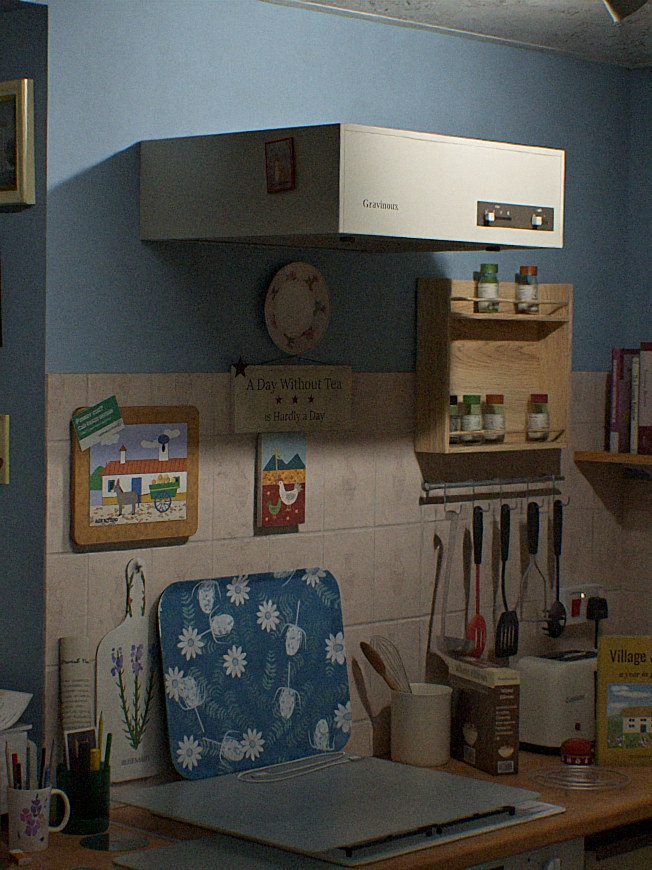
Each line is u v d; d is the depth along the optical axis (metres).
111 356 3.591
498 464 4.379
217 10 3.739
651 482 4.658
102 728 3.510
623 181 4.678
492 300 4.209
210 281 3.755
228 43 3.762
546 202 3.668
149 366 3.656
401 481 4.153
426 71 4.166
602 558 4.669
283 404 3.879
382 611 4.128
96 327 3.563
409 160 3.395
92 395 3.553
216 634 3.771
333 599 3.997
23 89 3.468
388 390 4.112
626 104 4.674
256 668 3.835
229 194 3.457
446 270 4.239
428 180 3.432
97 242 3.557
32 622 3.527
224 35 3.754
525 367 4.424
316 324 3.945
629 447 4.526
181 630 3.710
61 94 3.485
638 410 4.455
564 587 4.544
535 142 4.436
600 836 3.743
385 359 4.113
